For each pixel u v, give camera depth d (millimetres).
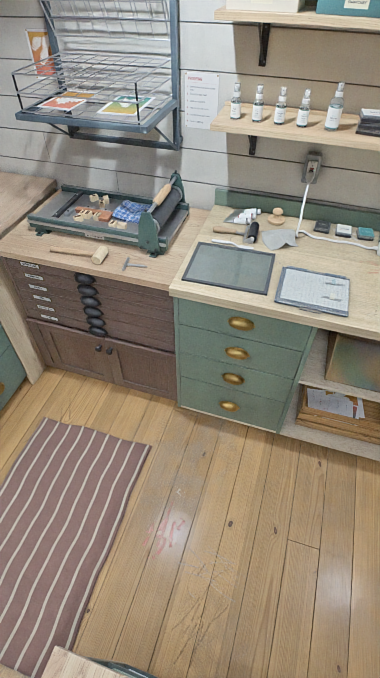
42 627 1380
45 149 1771
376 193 1457
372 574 1497
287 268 1343
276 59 1251
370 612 1411
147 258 1486
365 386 1504
